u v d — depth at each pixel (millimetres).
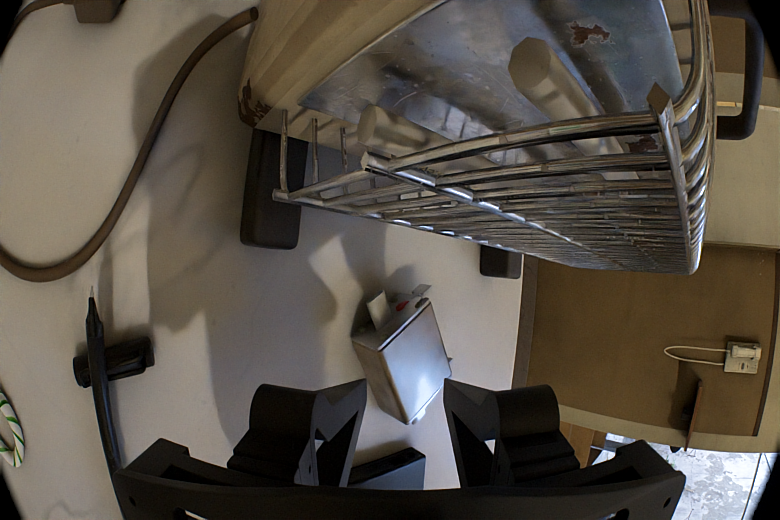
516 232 123
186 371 154
